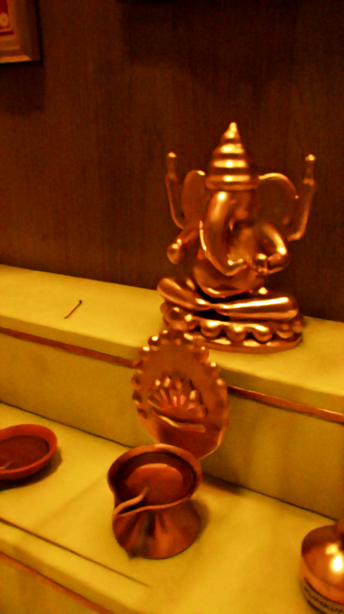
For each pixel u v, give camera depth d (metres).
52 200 0.558
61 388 0.469
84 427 0.472
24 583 0.363
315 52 0.378
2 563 0.370
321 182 0.408
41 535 0.358
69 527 0.365
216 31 0.409
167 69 0.440
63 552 0.343
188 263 0.498
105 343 0.420
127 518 0.355
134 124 0.475
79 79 0.488
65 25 0.475
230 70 0.414
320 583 0.287
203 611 0.301
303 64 0.385
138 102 0.465
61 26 0.478
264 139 0.419
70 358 0.449
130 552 0.341
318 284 0.439
